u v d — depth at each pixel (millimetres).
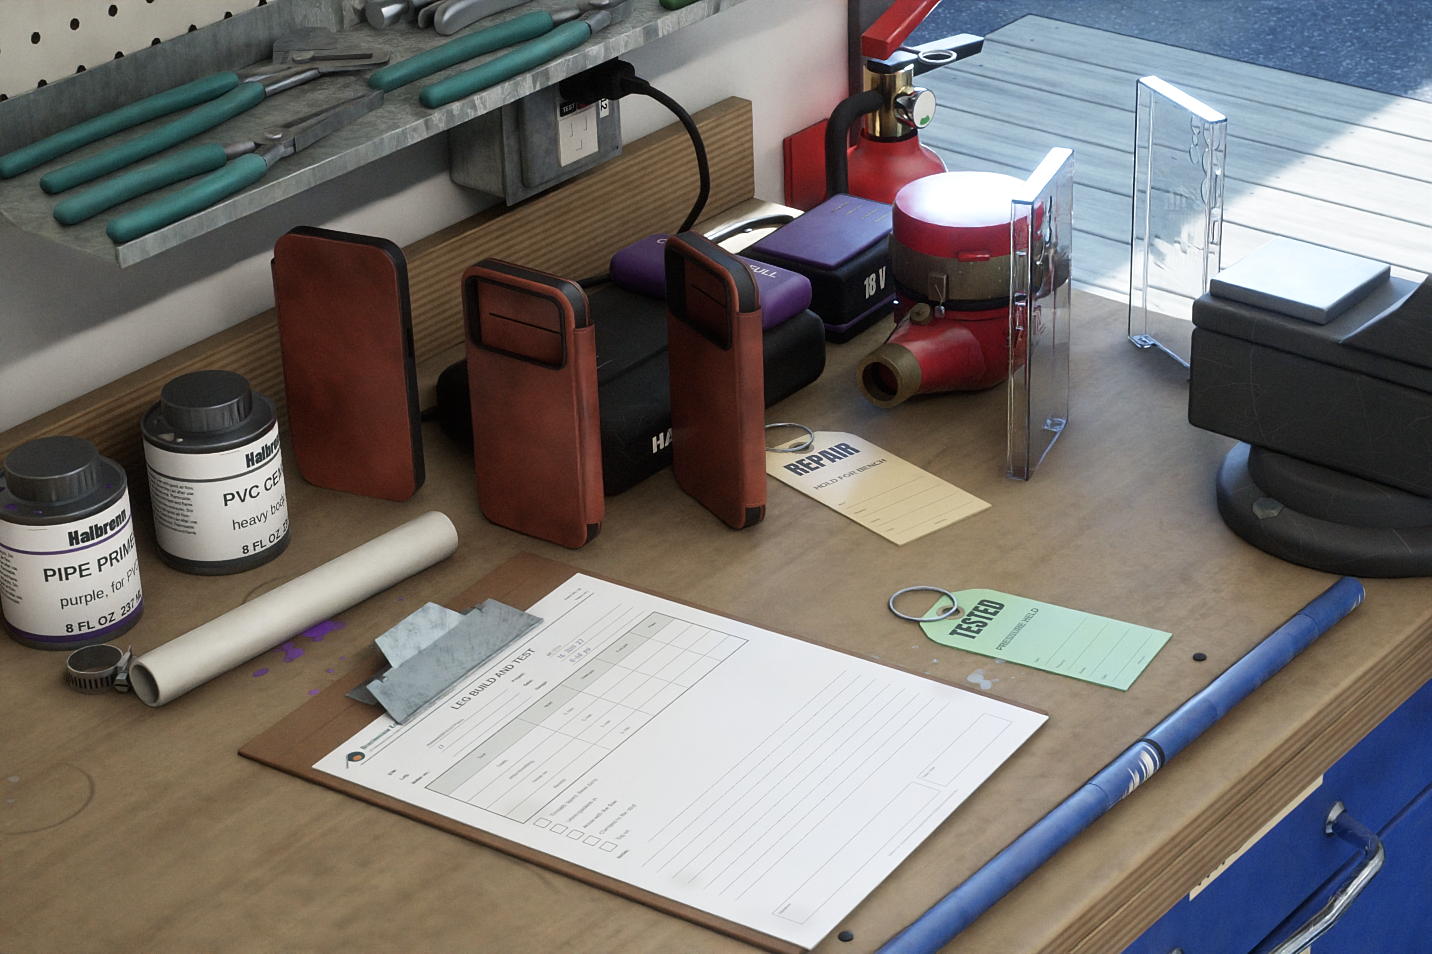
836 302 1819
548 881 1349
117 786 1429
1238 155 4483
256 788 1424
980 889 1307
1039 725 1442
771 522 1639
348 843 1380
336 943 1313
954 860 1353
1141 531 1616
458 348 1850
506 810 1393
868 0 2103
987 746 1427
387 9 1677
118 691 1506
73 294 1628
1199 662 1496
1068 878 1337
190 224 1437
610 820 1383
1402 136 4528
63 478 1513
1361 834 1567
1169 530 1616
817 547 1613
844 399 1770
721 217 2020
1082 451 1701
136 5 1573
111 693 1504
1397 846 1672
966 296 1714
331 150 1527
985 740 1432
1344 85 4727
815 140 2114
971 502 1649
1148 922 1373
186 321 1698
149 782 1431
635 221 1956
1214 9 5065
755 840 1365
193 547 1601
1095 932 1335
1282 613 1535
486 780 1415
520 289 1559
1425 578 1562
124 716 1484
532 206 1872
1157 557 1591
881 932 1307
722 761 1423
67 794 1424
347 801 1411
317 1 1670
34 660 1535
